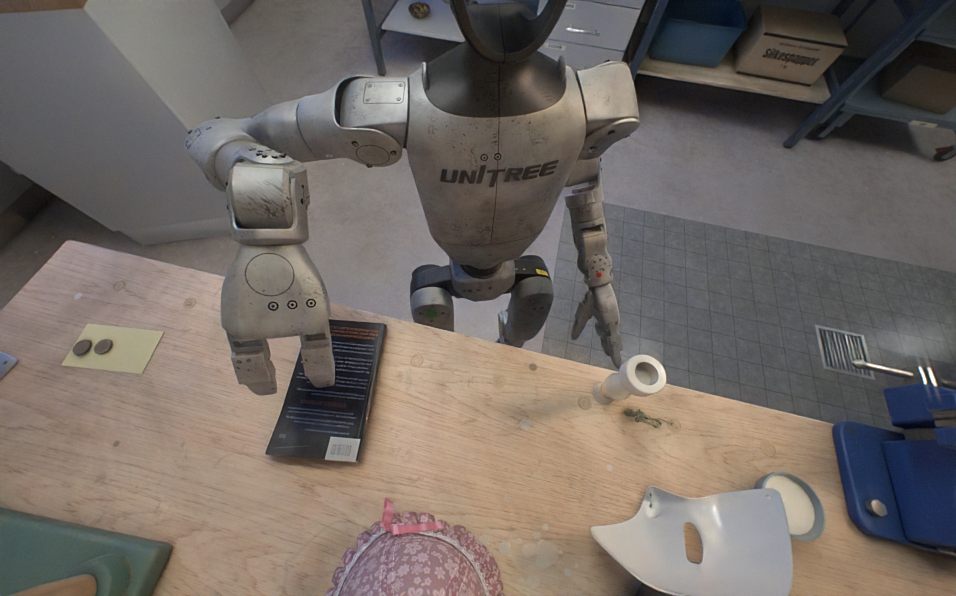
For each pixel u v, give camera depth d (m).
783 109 2.101
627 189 1.788
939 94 1.718
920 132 2.036
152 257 1.547
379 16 2.455
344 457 0.405
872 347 1.435
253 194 0.275
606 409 0.456
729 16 1.817
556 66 0.370
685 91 2.157
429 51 2.283
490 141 0.361
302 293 0.302
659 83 2.187
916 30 1.469
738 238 1.666
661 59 1.846
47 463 0.414
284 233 0.289
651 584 0.301
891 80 1.801
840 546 0.395
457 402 0.456
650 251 1.621
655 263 1.593
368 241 1.611
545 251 1.608
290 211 0.292
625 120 0.384
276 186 0.280
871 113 1.768
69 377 0.459
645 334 1.438
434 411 0.450
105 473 0.411
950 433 0.346
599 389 0.450
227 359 0.474
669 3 1.833
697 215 1.723
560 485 0.416
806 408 1.319
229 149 0.339
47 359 0.469
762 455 0.436
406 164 1.831
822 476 0.427
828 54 1.650
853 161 1.916
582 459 0.429
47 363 0.466
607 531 0.369
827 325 1.474
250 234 0.279
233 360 0.306
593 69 0.373
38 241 1.571
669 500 0.396
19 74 0.920
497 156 0.371
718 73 1.819
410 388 0.463
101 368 0.464
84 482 0.406
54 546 0.358
